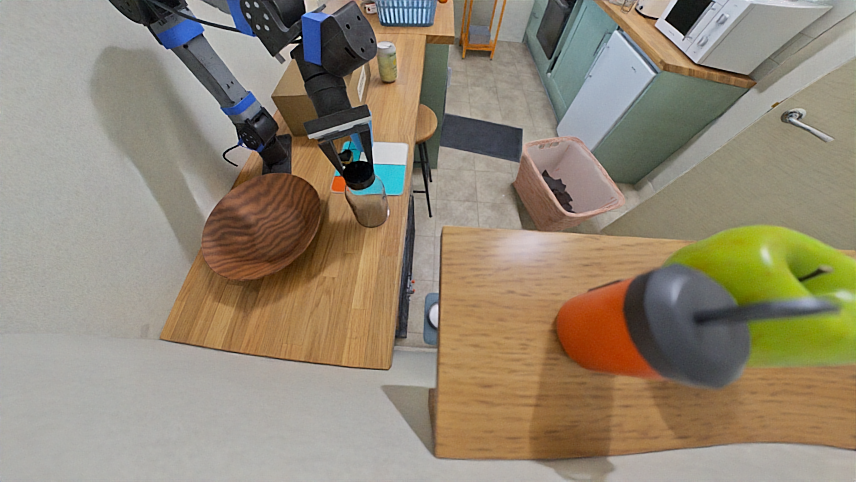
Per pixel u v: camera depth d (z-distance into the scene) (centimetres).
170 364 22.4
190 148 44.5
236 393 16.9
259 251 46.8
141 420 9.7
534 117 209.8
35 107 22.7
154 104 36.5
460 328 13.0
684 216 105.2
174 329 40.0
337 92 31.8
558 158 156.6
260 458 8.7
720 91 100.1
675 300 6.7
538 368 12.0
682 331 6.3
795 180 66.2
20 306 22.5
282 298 43.4
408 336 122.3
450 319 13.3
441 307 13.6
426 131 102.0
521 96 225.5
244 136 48.0
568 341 11.3
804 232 69.5
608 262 14.9
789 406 10.5
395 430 13.5
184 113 42.3
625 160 152.3
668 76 99.0
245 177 57.5
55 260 25.3
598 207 136.5
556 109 210.3
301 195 49.4
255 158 60.6
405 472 9.0
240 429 11.0
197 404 13.2
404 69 81.8
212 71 37.0
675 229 111.8
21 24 21.4
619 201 123.6
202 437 9.4
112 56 29.3
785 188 69.2
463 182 171.7
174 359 25.2
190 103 43.3
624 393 11.3
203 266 46.1
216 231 43.8
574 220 128.3
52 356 16.3
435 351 108.4
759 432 10.0
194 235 46.9
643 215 123.2
